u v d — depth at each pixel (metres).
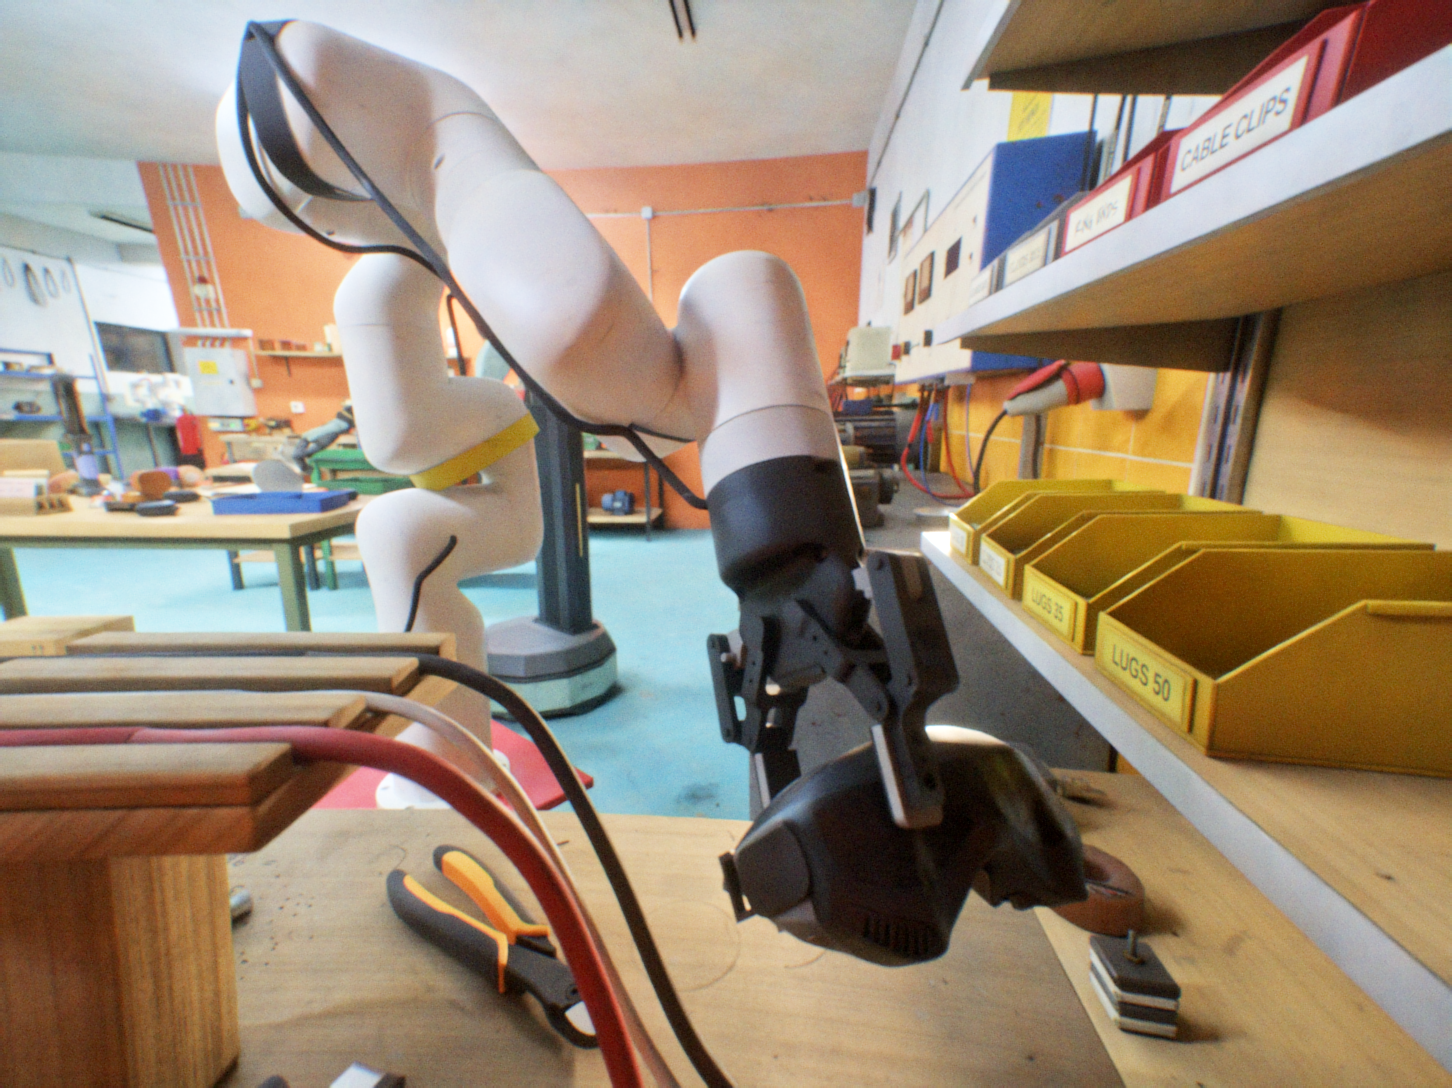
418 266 0.628
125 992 0.314
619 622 3.610
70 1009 0.315
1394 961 0.280
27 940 0.310
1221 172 0.376
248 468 4.328
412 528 0.635
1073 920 0.790
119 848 0.245
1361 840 0.338
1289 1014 0.712
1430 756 0.391
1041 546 0.684
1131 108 1.232
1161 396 1.154
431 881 0.486
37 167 6.372
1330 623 0.382
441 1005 0.393
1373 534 0.547
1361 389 0.785
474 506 0.679
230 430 6.669
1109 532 0.645
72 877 0.302
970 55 0.893
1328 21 0.436
